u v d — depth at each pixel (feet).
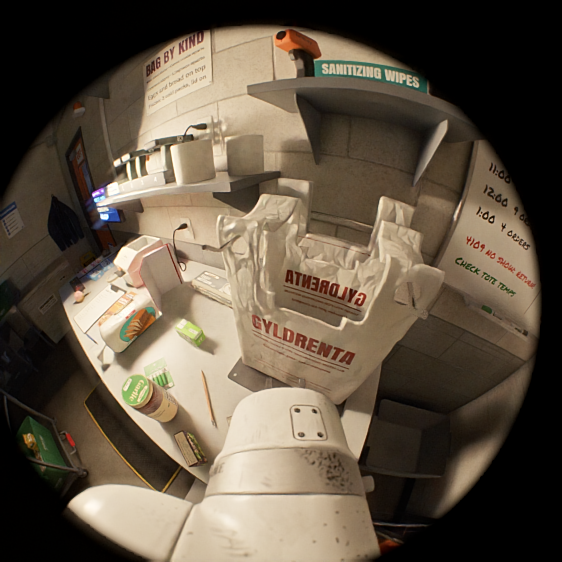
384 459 2.360
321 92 0.543
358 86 0.397
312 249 1.389
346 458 0.187
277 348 1.212
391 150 0.922
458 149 0.555
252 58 0.707
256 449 0.204
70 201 4.978
